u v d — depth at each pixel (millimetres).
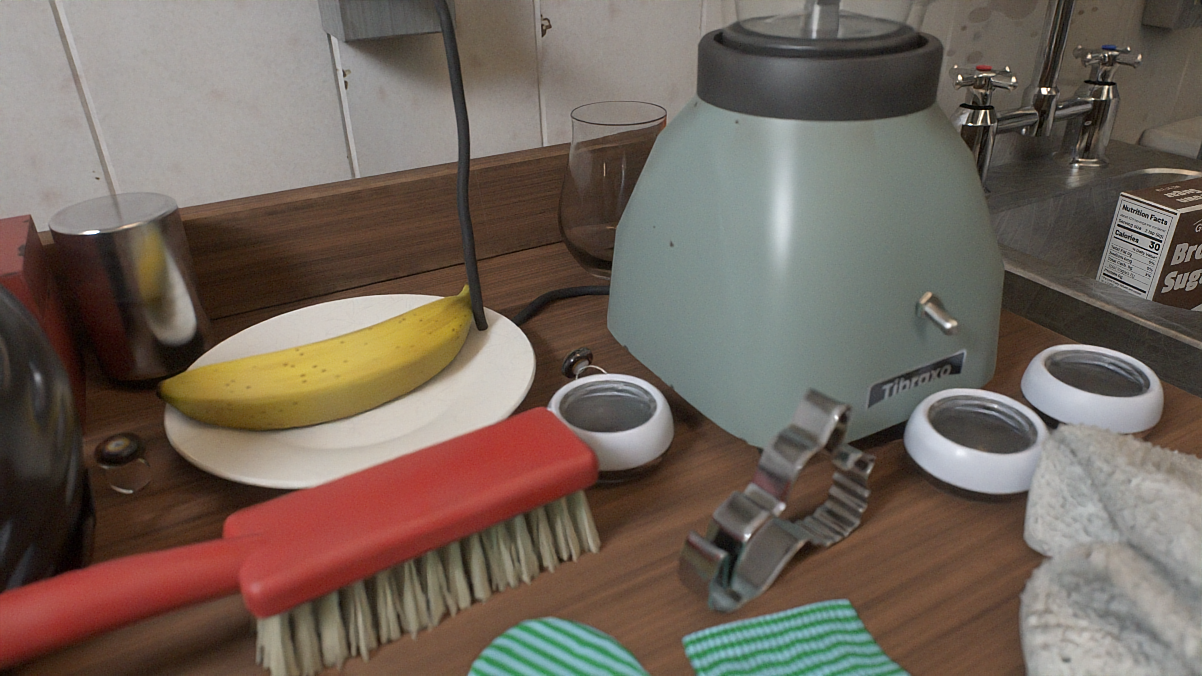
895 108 356
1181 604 257
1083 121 840
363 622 297
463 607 315
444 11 416
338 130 543
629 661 291
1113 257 665
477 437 325
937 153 370
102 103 473
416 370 423
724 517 310
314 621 299
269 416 393
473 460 312
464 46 561
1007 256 665
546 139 620
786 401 366
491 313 488
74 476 309
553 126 618
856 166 351
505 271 590
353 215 547
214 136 509
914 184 362
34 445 279
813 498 369
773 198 354
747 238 362
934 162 368
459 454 315
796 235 351
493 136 598
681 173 397
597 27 602
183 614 317
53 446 289
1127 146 921
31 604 240
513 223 607
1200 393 542
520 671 288
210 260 514
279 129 525
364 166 561
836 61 343
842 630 300
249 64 502
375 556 277
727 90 370
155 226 426
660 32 629
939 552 338
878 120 355
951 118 768
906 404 392
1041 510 330
